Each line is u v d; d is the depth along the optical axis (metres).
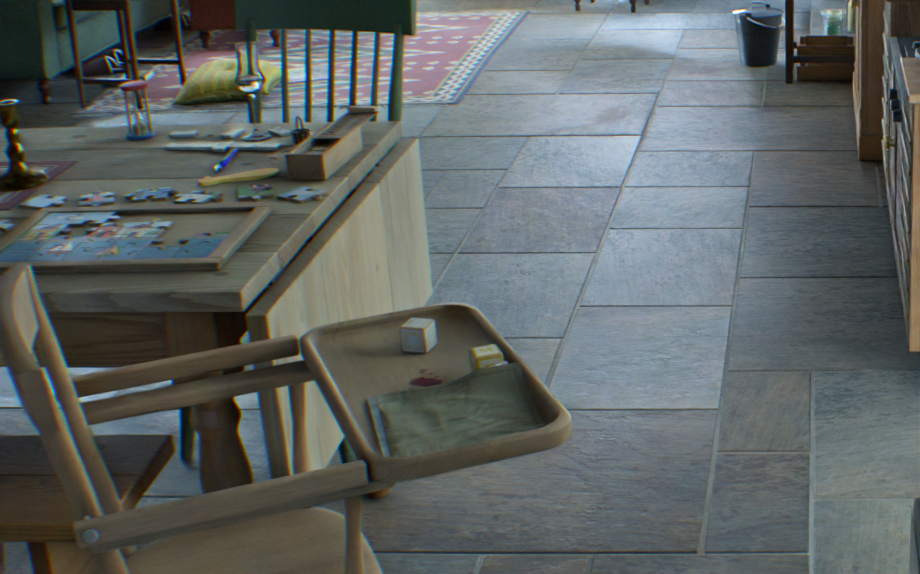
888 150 4.491
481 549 2.908
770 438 3.372
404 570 2.828
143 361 2.167
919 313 3.490
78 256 2.161
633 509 3.068
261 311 2.098
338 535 1.862
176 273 2.133
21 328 1.564
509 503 3.077
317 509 1.918
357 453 1.630
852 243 4.558
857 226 4.702
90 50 6.324
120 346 2.156
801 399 3.559
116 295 2.064
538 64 6.664
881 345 3.859
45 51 5.913
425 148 5.434
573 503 3.084
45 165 2.621
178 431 3.329
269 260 2.189
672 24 7.478
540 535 2.963
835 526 3.024
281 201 2.443
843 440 3.370
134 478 2.200
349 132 2.658
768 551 2.932
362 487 1.612
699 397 3.559
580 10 7.795
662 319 3.992
